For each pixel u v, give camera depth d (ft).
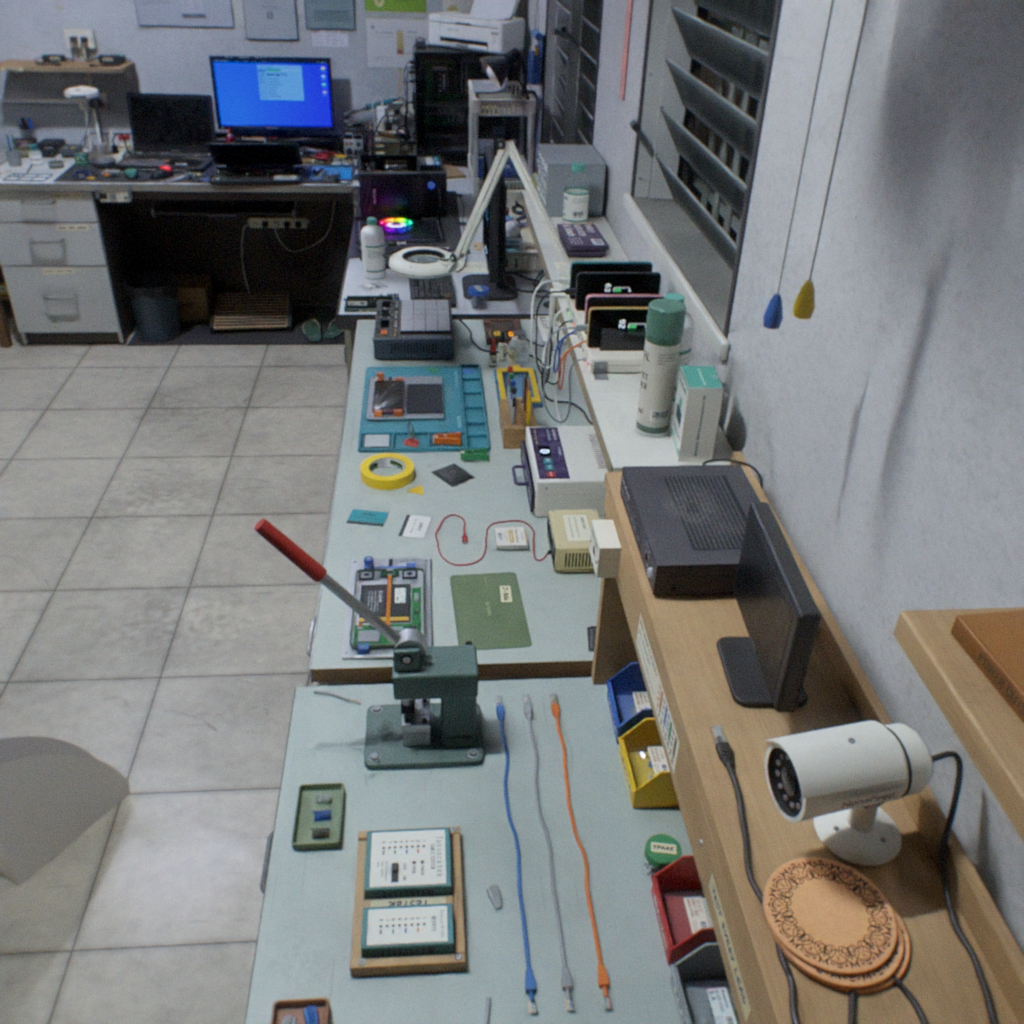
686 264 5.758
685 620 3.459
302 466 11.672
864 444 3.332
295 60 13.893
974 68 2.621
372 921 3.676
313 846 4.049
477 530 6.221
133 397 13.071
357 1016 3.478
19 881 6.750
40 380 13.424
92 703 8.261
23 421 12.419
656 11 6.306
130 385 13.372
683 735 3.037
